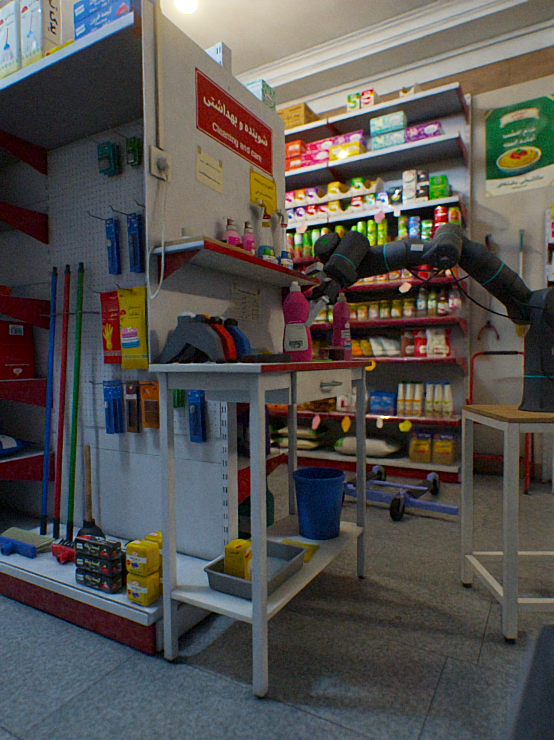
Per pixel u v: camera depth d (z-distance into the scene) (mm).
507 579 1493
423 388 3837
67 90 1704
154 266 1412
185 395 1843
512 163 3508
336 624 1624
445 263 1595
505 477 1498
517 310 1701
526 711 652
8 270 2391
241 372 1233
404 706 1240
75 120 1917
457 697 1271
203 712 1226
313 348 4050
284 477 3641
